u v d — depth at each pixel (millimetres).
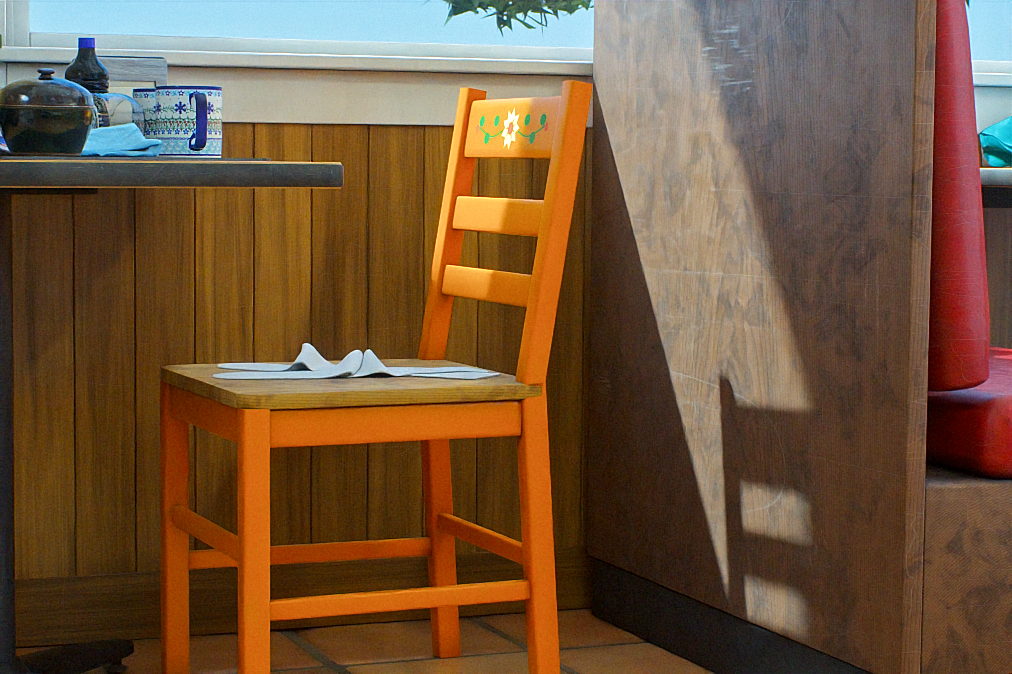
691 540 3349
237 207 3504
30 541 3425
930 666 2822
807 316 3005
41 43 3420
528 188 3684
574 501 3760
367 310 3600
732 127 3196
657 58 3423
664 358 3423
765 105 3102
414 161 3606
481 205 3242
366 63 3521
